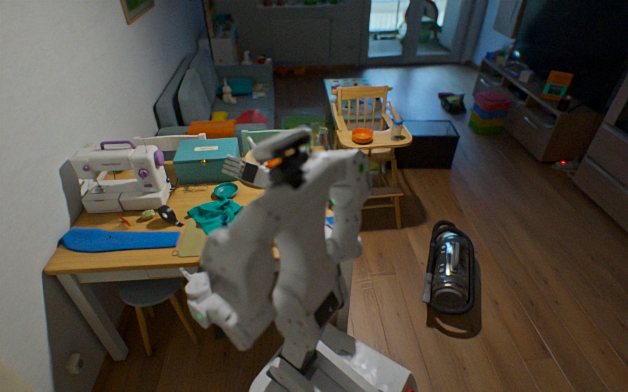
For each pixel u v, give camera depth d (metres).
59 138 1.625
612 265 2.424
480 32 5.231
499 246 2.572
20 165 1.385
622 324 2.082
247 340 0.935
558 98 3.264
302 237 0.925
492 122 3.744
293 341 1.150
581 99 3.085
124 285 1.781
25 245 1.391
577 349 1.968
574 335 2.033
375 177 3.251
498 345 1.992
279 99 4.614
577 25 3.088
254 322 0.882
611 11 2.758
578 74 3.104
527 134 3.515
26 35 1.451
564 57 3.252
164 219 1.684
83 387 1.711
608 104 3.181
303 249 0.949
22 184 1.391
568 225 2.732
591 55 2.961
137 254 1.531
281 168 0.844
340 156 1.015
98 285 1.880
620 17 2.686
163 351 1.990
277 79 5.159
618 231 2.676
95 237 1.593
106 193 1.724
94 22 1.969
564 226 2.724
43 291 1.476
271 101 3.591
